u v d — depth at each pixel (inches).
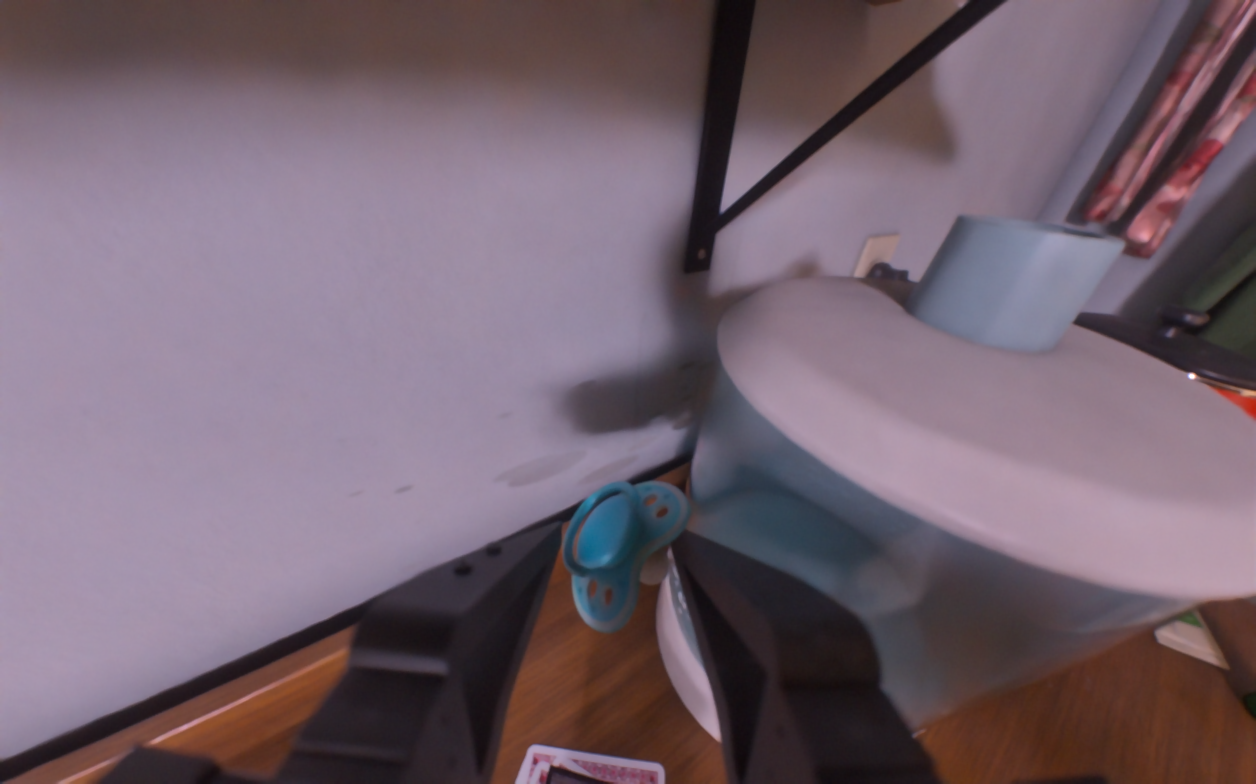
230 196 4.19
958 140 13.11
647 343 9.81
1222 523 2.17
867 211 12.25
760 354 4.15
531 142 5.74
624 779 7.84
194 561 6.22
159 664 6.82
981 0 3.63
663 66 6.17
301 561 7.50
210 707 6.71
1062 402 2.99
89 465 4.67
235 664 7.91
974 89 11.86
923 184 13.40
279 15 3.63
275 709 7.55
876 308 4.56
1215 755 7.73
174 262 4.20
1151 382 3.36
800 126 8.59
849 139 9.79
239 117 3.88
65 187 3.36
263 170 4.24
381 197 5.07
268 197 4.40
